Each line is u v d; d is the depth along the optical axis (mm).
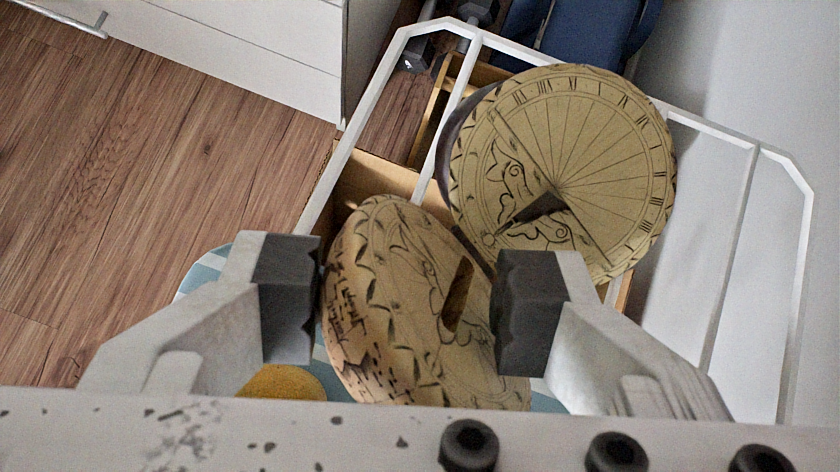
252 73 1070
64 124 1164
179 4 930
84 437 62
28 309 1084
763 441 70
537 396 298
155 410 67
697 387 86
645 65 1228
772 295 569
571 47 1068
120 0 987
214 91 1214
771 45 751
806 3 708
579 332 100
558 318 104
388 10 1180
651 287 822
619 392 86
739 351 585
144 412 66
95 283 1107
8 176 1130
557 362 107
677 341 704
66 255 1112
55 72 1184
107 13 1047
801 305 339
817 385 475
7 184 1127
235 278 100
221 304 93
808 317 512
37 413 65
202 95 1209
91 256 1116
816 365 483
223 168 1182
